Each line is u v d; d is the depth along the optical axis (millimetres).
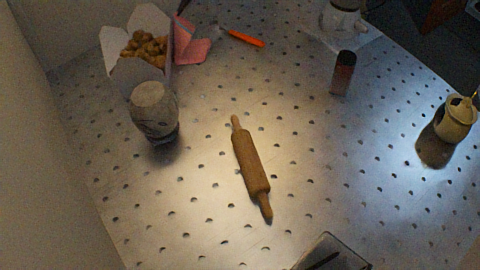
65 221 345
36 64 696
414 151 646
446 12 2133
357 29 820
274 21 908
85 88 771
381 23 2213
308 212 577
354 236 546
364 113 707
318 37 848
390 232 546
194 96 742
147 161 644
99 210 581
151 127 584
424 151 645
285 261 526
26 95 457
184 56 809
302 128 685
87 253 356
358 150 651
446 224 545
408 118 698
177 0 947
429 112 709
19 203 237
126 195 600
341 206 581
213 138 674
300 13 935
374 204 580
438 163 626
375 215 567
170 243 546
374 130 685
